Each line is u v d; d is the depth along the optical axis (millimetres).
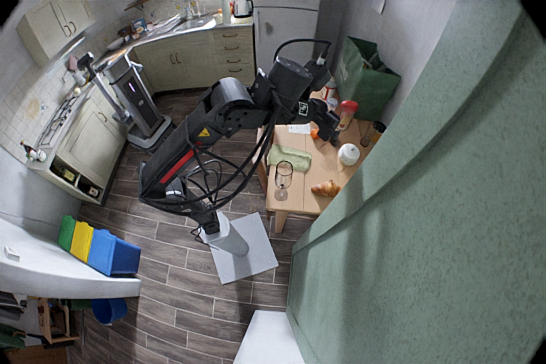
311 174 816
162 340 1075
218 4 1420
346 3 1234
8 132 425
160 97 2177
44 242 795
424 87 132
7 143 438
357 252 302
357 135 909
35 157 700
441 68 100
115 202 1565
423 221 148
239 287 1302
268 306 1244
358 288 266
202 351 1068
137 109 1272
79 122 1026
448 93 100
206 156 1755
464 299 72
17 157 589
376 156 254
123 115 1260
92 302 937
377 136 820
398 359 113
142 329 1095
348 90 837
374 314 196
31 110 647
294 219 1514
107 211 1523
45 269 425
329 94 956
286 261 1383
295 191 785
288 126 924
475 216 82
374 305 204
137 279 1271
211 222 612
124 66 948
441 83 106
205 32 1354
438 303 98
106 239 1027
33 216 823
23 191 698
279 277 1334
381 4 648
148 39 1343
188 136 265
